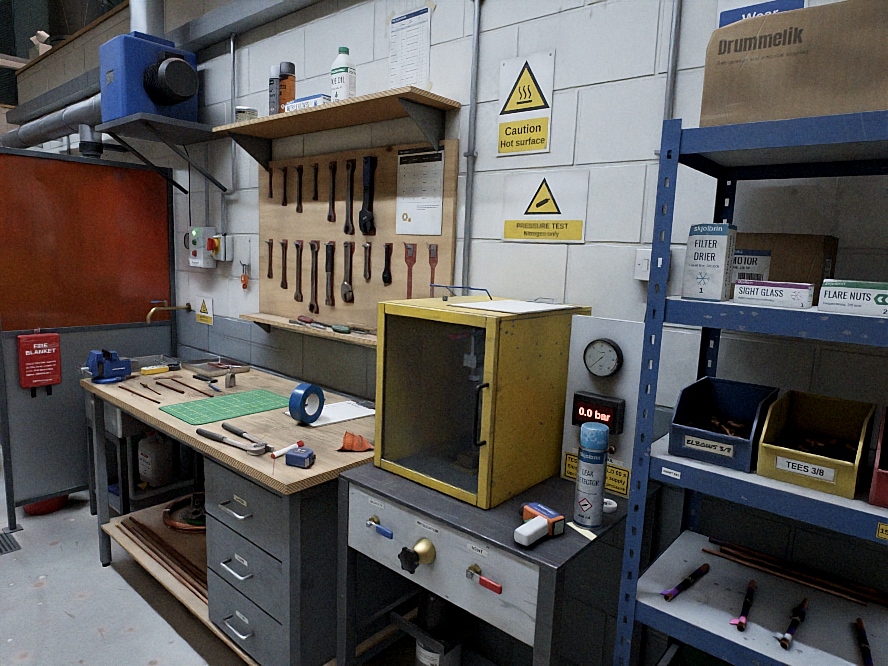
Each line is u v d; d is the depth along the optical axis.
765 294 1.058
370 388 2.392
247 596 1.792
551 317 1.495
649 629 1.679
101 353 2.471
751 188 1.406
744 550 1.413
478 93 1.912
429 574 1.379
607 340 1.448
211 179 2.907
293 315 2.672
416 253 2.130
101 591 2.482
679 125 1.067
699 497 1.511
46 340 2.927
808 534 1.387
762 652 1.057
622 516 1.377
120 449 2.798
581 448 1.292
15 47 8.595
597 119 1.650
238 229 2.958
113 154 3.939
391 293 2.234
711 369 1.465
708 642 1.114
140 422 2.856
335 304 2.464
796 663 1.030
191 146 3.211
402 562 1.332
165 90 2.688
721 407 1.322
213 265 3.113
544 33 1.735
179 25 3.191
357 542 1.549
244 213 2.908
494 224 1.915
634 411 1.443
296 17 2.506
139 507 2.954
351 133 2.337
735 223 1.437
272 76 2.399
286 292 2.693
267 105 2.703
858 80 0.940
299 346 2.695
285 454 1.656
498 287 1.925
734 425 1.188
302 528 1.678
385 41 2.170
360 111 2.068
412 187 2.112
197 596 2.127
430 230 2.072
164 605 2.408
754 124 0.988
